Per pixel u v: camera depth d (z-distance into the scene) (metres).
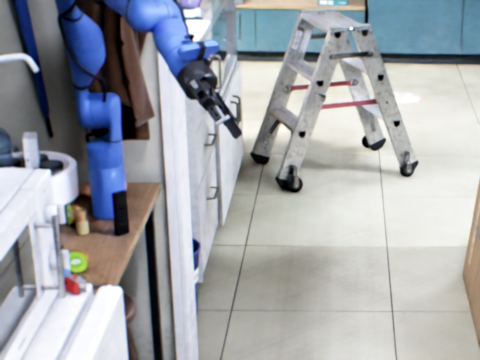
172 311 3.271
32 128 3.027
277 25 7.275
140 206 2.902
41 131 3.032
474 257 4.023
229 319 3.889
